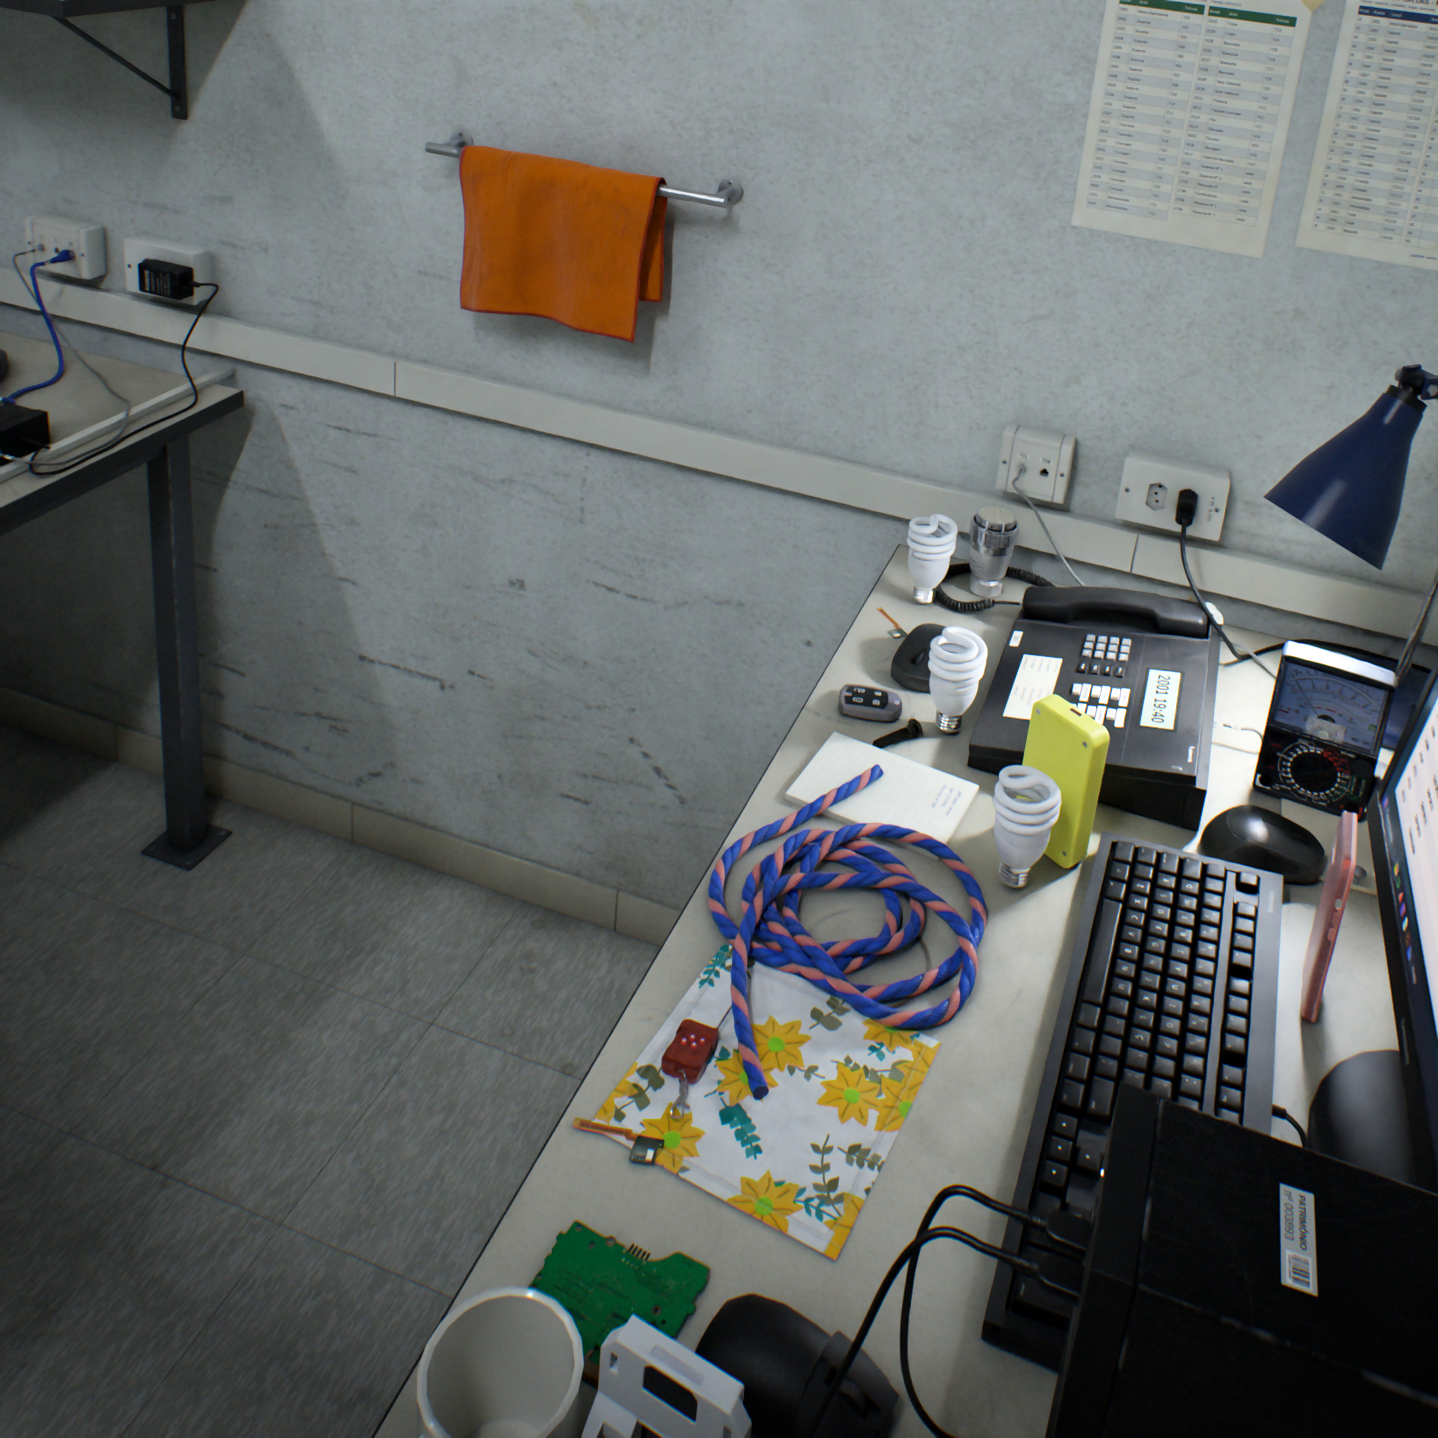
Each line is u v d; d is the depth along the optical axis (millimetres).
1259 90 1453
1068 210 1549
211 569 2091
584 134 1707
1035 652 1441
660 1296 803
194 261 1902
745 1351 751
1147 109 1493
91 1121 1661
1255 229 1491
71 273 1974
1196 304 1533
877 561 1740
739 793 1900
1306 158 1457
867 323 1659
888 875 1121
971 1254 851
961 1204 881
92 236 1960
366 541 1984
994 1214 877
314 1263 1529
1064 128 1526
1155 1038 1001
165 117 1895
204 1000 1840
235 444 2011
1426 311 1461
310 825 2159
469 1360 713
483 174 1679
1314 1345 530
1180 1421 555
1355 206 1454
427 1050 1802
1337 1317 542
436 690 2018
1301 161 1459
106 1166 1610
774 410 1728
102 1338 1435
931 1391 773
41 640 2247
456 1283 1524
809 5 1577
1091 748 1142
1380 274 1465
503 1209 1610
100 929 1933
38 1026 1777
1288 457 1546
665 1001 1008
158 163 1919
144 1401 1384
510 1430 728
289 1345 1447
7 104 1974
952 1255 849
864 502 1701
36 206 2007
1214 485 1543
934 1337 801
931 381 1653
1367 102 1424
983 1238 861
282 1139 1664
